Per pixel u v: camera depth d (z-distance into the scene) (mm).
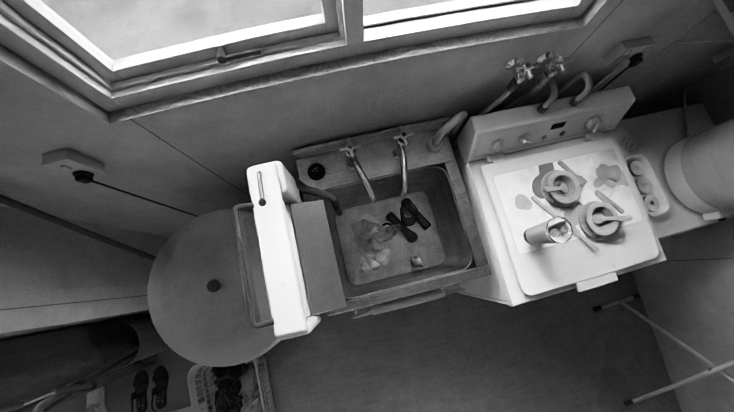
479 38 674
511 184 946
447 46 668
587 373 1690
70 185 822
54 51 473
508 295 907
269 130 822
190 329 893
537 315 1759
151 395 1565
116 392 1641
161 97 627
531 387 1673
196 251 943
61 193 852
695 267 1422
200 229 961
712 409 1460
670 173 1065
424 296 1010
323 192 860
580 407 1650
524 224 919
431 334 1733
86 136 639
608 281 891
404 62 677
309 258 792
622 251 908
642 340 1730
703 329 1438
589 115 920
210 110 672
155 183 954
